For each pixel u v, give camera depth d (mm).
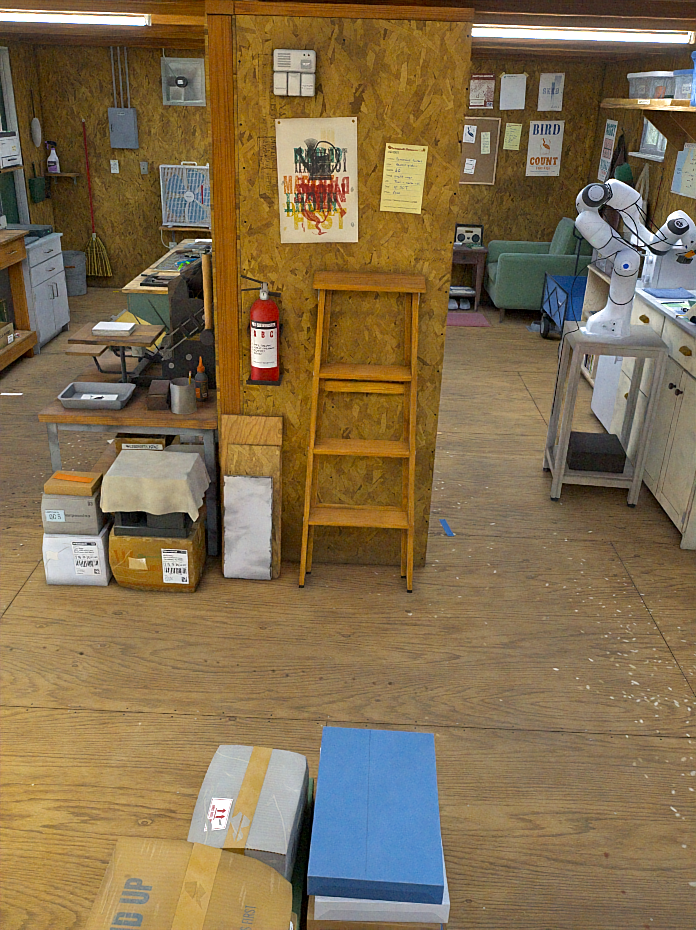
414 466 2996
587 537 3629
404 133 2658
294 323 2938
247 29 2545
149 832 2118
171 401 3176
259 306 2815
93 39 6031
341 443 3011
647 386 4008
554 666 2793
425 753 1979
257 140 2681
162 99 7128
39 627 2904
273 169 2718
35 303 5696
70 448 4344
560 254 6954
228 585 3188
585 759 2402
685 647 2914
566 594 3204
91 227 7612
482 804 2236
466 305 7438
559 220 7451
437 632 2950
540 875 2037
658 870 2061
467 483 4101
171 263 4471
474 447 4527
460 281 7715
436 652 2843
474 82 6991
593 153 7171
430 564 3378
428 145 2671
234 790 1858
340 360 2991
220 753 1962
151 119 7200
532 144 7185
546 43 4871
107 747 2386
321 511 3123
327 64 2580
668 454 3700
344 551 3335
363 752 1976
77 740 2408
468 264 7645
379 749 1987
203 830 1784
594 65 6909
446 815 2198
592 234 3584
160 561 3071
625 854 2102
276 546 3205
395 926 1695
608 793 2286
